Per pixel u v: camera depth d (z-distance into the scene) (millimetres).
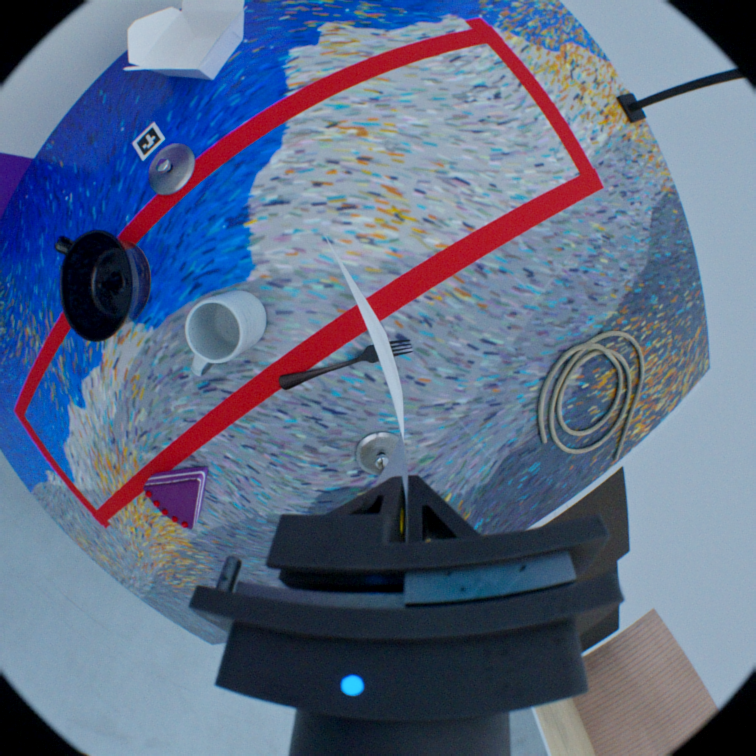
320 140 342
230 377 444
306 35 270
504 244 409
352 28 271
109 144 289
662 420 556
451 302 433
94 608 811
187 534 548
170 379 436
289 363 444
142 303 377
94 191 314
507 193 382
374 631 50
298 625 53
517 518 594
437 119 340
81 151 279
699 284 446
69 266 301
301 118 327
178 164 322
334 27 268
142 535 548
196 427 466
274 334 428
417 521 101
